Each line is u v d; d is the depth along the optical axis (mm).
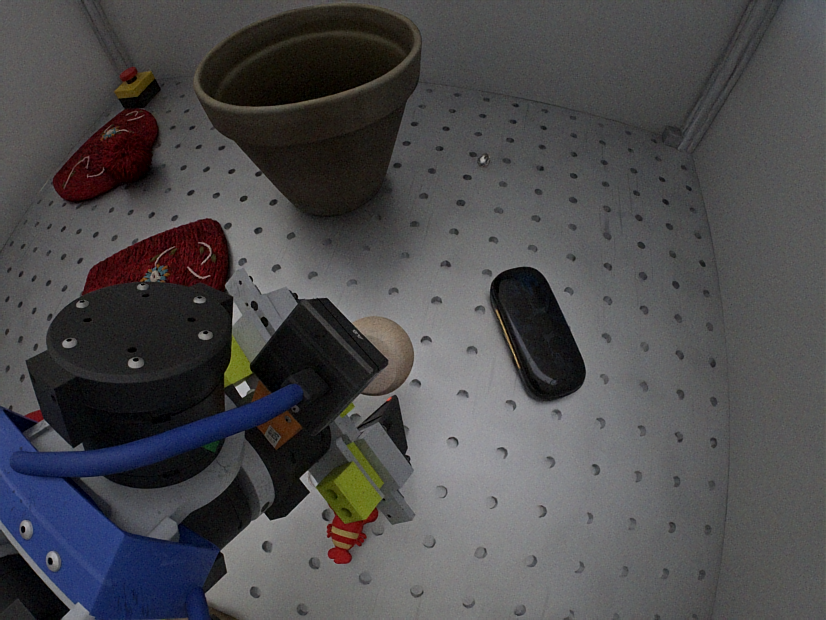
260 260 487
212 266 457
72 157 581
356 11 401
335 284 471
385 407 295
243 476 168
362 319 302
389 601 328
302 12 400
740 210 434
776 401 319
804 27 267
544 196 530
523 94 622
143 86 636
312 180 416
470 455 388
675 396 409
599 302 460
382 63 441
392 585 334
